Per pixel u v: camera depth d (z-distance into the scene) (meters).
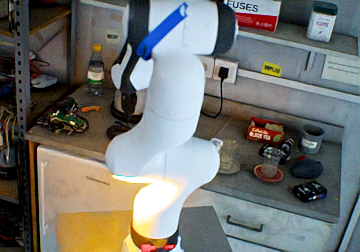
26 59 1.769
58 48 2.163
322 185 1.711
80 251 1.325
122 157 1.087
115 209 1.835
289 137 1.973
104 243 1.362
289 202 1.606
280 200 1.610
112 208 1.837
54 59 2.194
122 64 1.252
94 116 1.930
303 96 1.952
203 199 1.686
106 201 1.830
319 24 1.668
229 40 0.949
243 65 1.964
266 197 1.615
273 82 1.942
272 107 2.009
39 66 2.126
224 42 0.948
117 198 1.808
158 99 0.951
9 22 1.664
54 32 2.132
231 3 1.691
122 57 1.234
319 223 1.602
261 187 1.659
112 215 1.466
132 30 0.921
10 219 2.330
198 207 1.547
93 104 2.012
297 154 1.868
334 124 1.968
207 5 0.942
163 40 0.926
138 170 1.091
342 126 1.957
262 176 1.709
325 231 1.609
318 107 1.955
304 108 1.973
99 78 2.027
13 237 2.311
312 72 1.898
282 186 1.678
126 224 1.440
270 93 1.985
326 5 1.669
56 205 1.911
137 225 1.206
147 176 1.107
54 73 2.227
